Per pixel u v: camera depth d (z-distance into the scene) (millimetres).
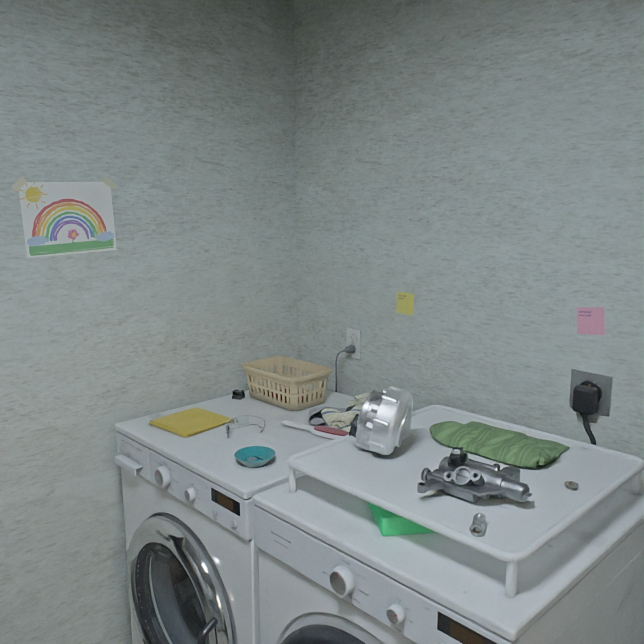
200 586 1657
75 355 1985
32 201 1836
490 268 1943
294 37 2428
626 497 1476
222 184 2286
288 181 2500
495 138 1876
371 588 1239
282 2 2370
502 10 1809
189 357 2281
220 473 1615
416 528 1309
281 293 2549
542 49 1740
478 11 1863
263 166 2405
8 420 1868
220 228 2304
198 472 1656
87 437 2047
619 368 1699
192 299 2259
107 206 1995
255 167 2379
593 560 1219
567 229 1754
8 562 1920
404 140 2115
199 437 1869
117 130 1988
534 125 1784
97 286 2006
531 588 1124
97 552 2124
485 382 2008
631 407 1690
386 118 2158
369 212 2267
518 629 1021
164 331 2196
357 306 2368
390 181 2180
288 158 2485
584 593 1204
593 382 1744
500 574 1167
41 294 1888
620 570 1333
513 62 1805
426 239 2102
